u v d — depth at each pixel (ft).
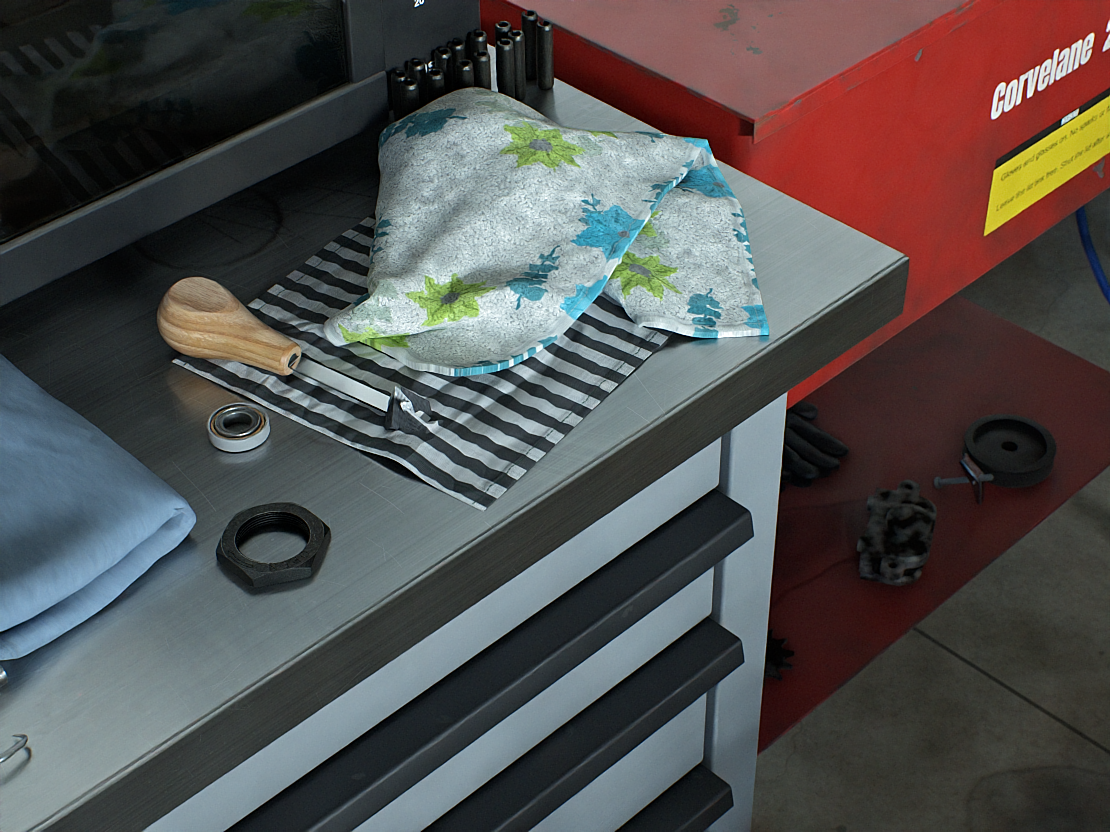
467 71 3.824
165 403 3.247
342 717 3.246
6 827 2.561
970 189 4.800
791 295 3.467
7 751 2.627
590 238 3.439
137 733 2.685
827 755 6.463
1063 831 6.210
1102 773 6.393
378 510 3.036
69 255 3.401
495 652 3.478
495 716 3.413
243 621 2.851
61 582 2.814
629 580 3.617
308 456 3.136
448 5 3.856
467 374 3.230
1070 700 6.642
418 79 3.835
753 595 4.126
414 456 3.110
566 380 3.278
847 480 6.523
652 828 4.195
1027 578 7.104
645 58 4.163
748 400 3.376
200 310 3.259
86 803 2.602
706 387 3.270
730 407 3.343
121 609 2.872
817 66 4.129
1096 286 8.510
